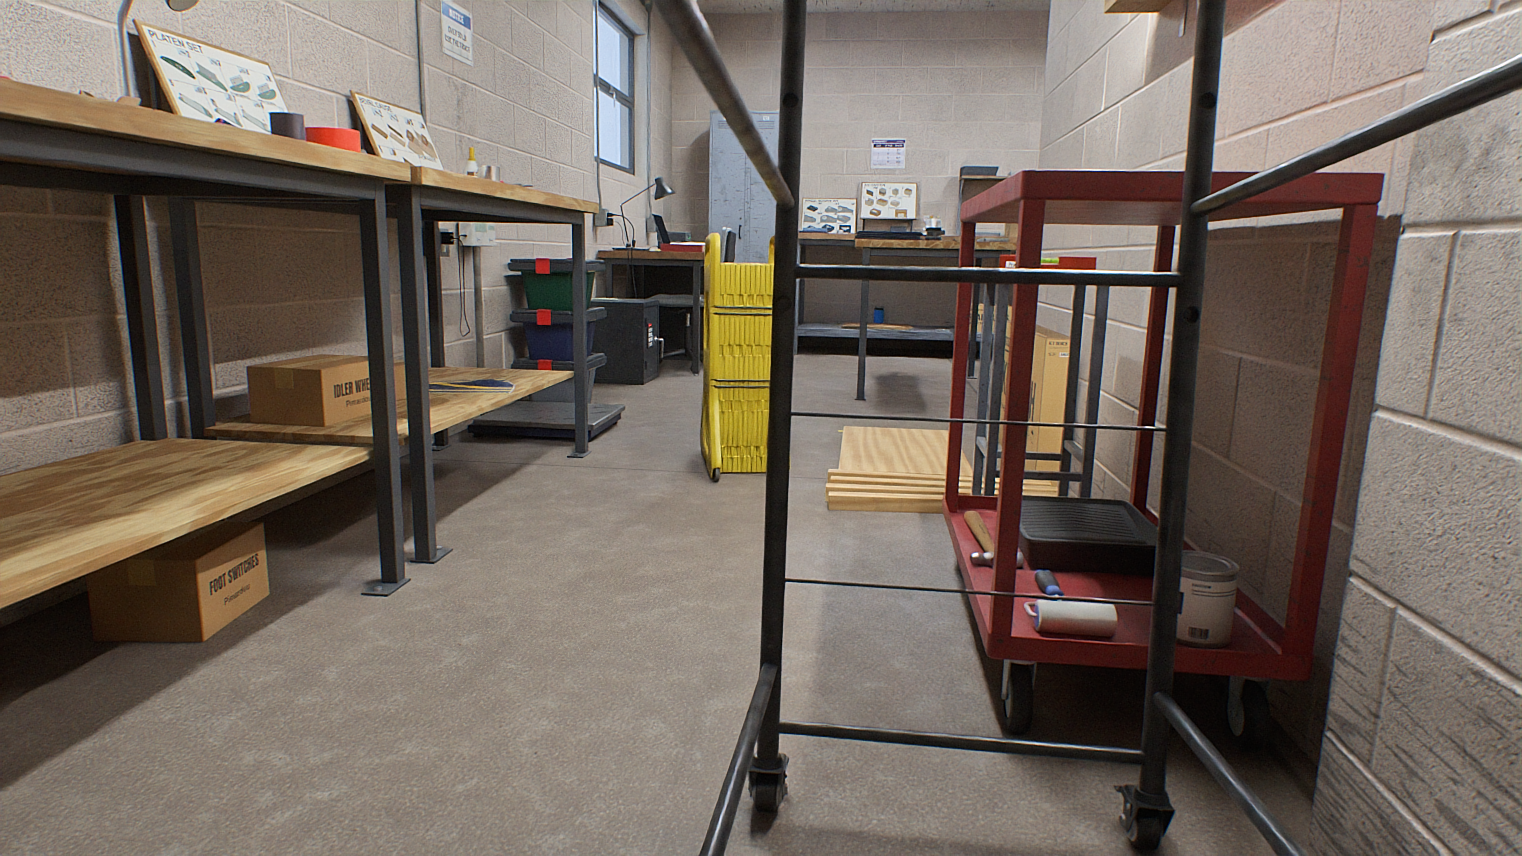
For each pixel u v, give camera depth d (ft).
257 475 5.562
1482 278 2.877
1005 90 22.791
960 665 5.386
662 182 17.993
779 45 23.234
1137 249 7.625
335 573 6.679
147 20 6.561
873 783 4.157
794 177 3.589
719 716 4.729
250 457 6.028
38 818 3.784
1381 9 4.109
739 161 22.433
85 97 3.570
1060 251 10.634
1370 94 4.177
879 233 14.894
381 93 9.713
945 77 22.903
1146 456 6.674
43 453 5.871
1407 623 3.185
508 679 5.087
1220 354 5.761
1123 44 8.322
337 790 4.017
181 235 6.676
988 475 7.288
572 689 4.987
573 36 15.820
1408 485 3.214
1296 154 4.863
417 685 4.995
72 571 3.947
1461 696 2.893
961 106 22.985
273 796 3.965
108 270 6.311
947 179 23.348
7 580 3.766
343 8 8.959
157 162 4.114
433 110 10.879
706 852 2.337
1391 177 3.985
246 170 4.701
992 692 5.058
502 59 12.841
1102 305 6.943
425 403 6.745
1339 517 4.281
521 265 12.993
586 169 16.858
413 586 6.455
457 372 10.403
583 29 16.343
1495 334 2.807
